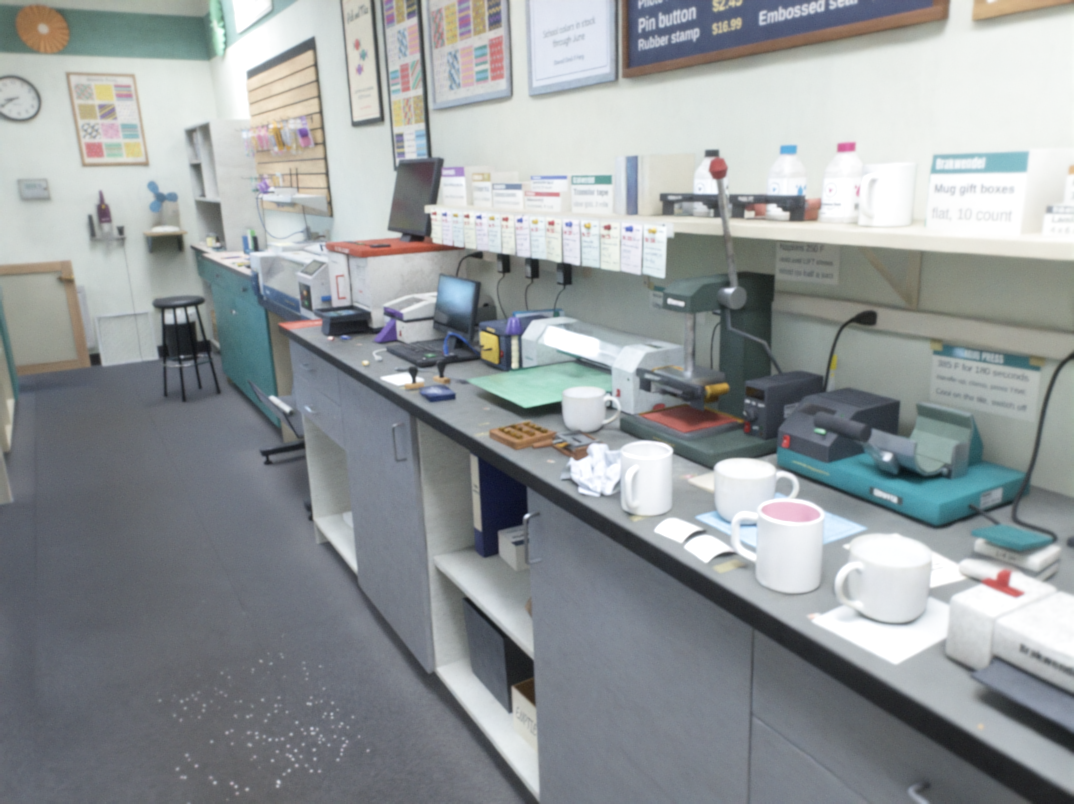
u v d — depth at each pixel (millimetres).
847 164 1454
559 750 1693
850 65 1592
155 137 6710
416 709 2351
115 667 2615
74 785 2120
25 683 2555
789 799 1110
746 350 1673
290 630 2780
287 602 2962
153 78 6621
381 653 2628
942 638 976
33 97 6267
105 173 6595
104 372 6584
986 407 1458
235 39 5885
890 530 1257
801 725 1067
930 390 1546
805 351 1796
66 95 6372
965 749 827
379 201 3919
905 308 1560
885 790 964
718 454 1516
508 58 2662
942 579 1109
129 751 2233
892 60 1515
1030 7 1290
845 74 1604
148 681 2535
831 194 1477
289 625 2811
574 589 1531
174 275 6983
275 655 2641
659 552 1224
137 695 2470
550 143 2547
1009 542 1062
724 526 1285
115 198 6663
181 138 6800
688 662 1257
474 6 2808
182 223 6931
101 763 2194
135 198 6730
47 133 6363
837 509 1337
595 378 2047
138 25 6502
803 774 1078
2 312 5554
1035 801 773
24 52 6198
